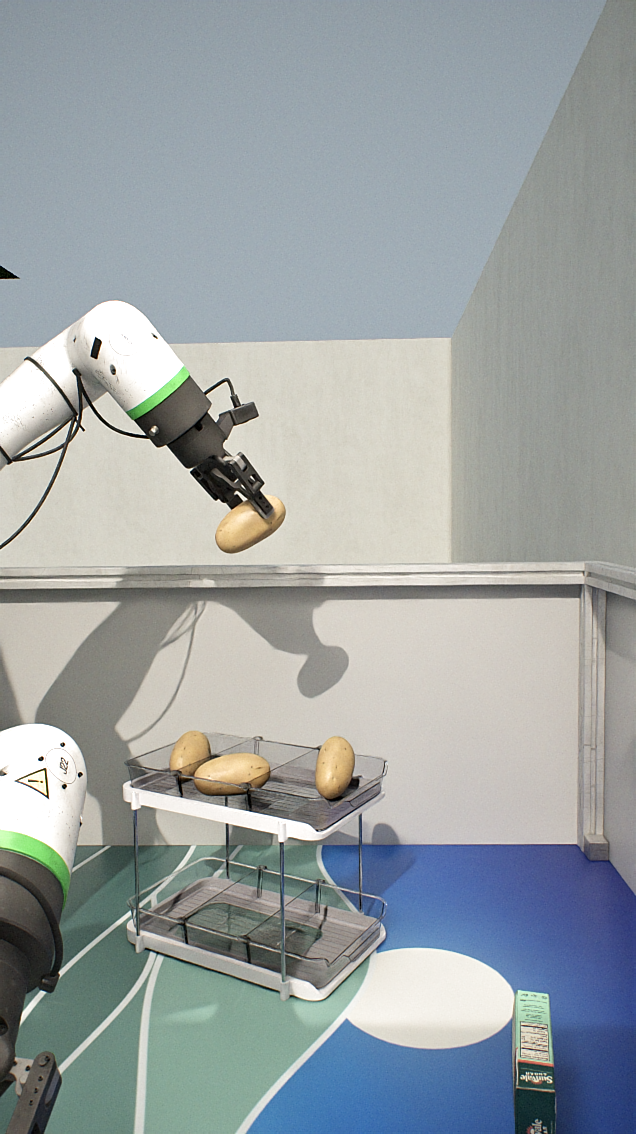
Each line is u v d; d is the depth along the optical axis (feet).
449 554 20.629
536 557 9.861
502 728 5.470
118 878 5.081
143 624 5.471
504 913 4.591
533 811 5.504
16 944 1.819
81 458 20.963
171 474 20.867
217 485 4.166
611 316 6.698
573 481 8.010
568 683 5.440
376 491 20.618
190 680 5.490
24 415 3.920
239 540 4.090
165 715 5.510
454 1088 3.216
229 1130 3.012
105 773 5.546
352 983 3.933
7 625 5.490
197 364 20.639
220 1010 3.733
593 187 7.213
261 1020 3.657
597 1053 3.412
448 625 5.430
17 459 3.970
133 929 4.298
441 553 20.638
